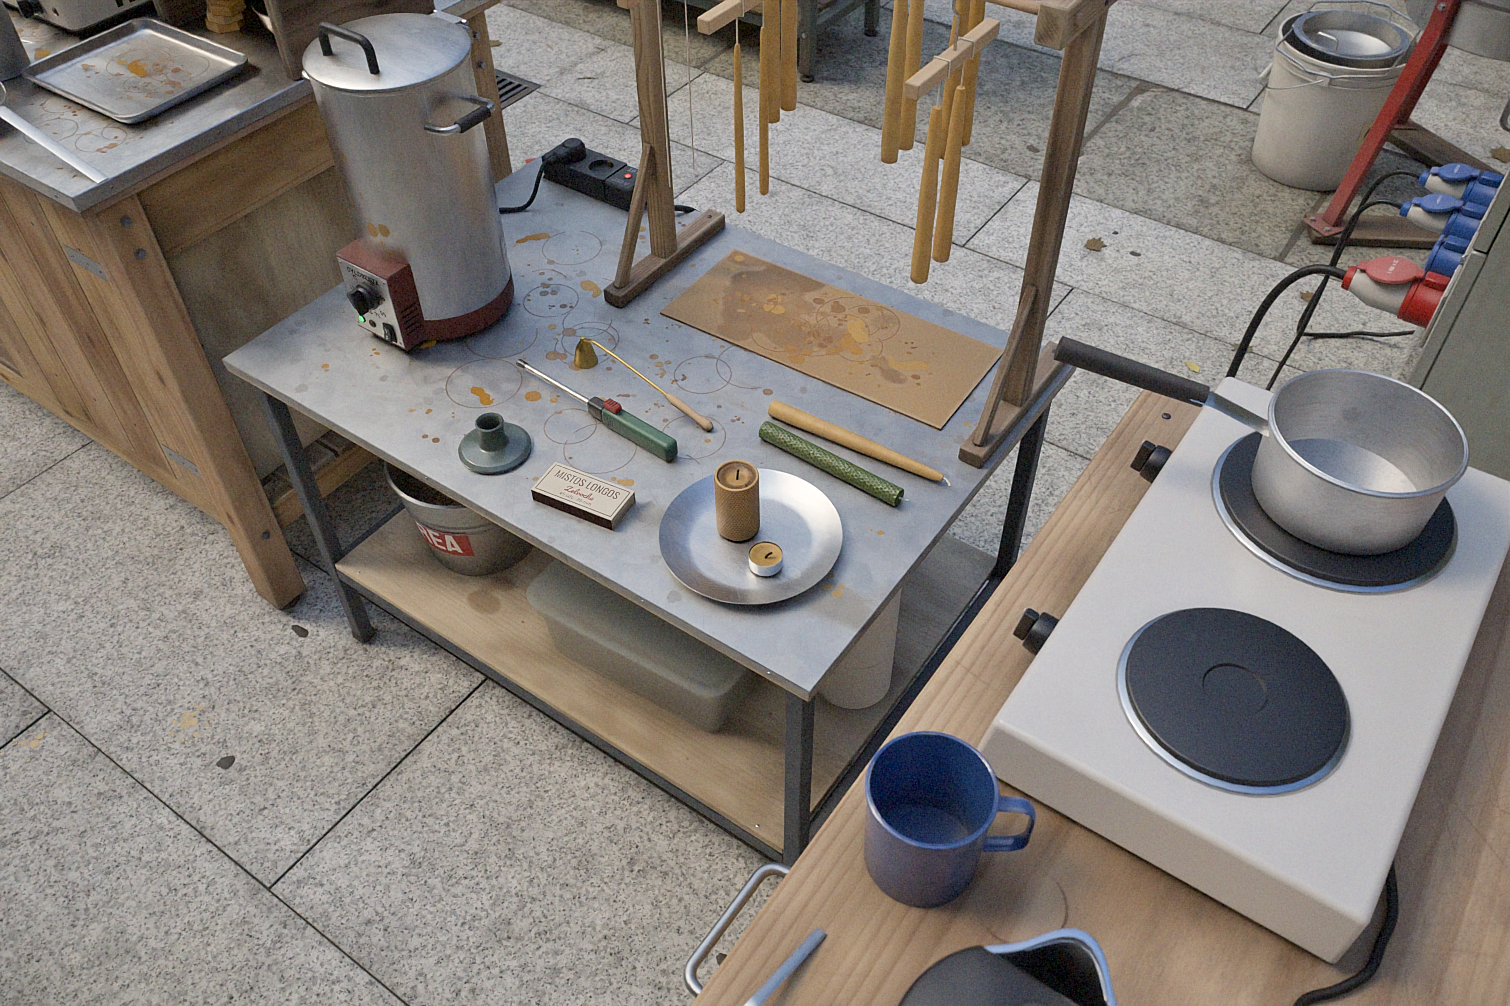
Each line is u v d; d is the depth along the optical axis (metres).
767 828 1.600
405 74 1.396
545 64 3.545
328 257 1.947
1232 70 3.466
